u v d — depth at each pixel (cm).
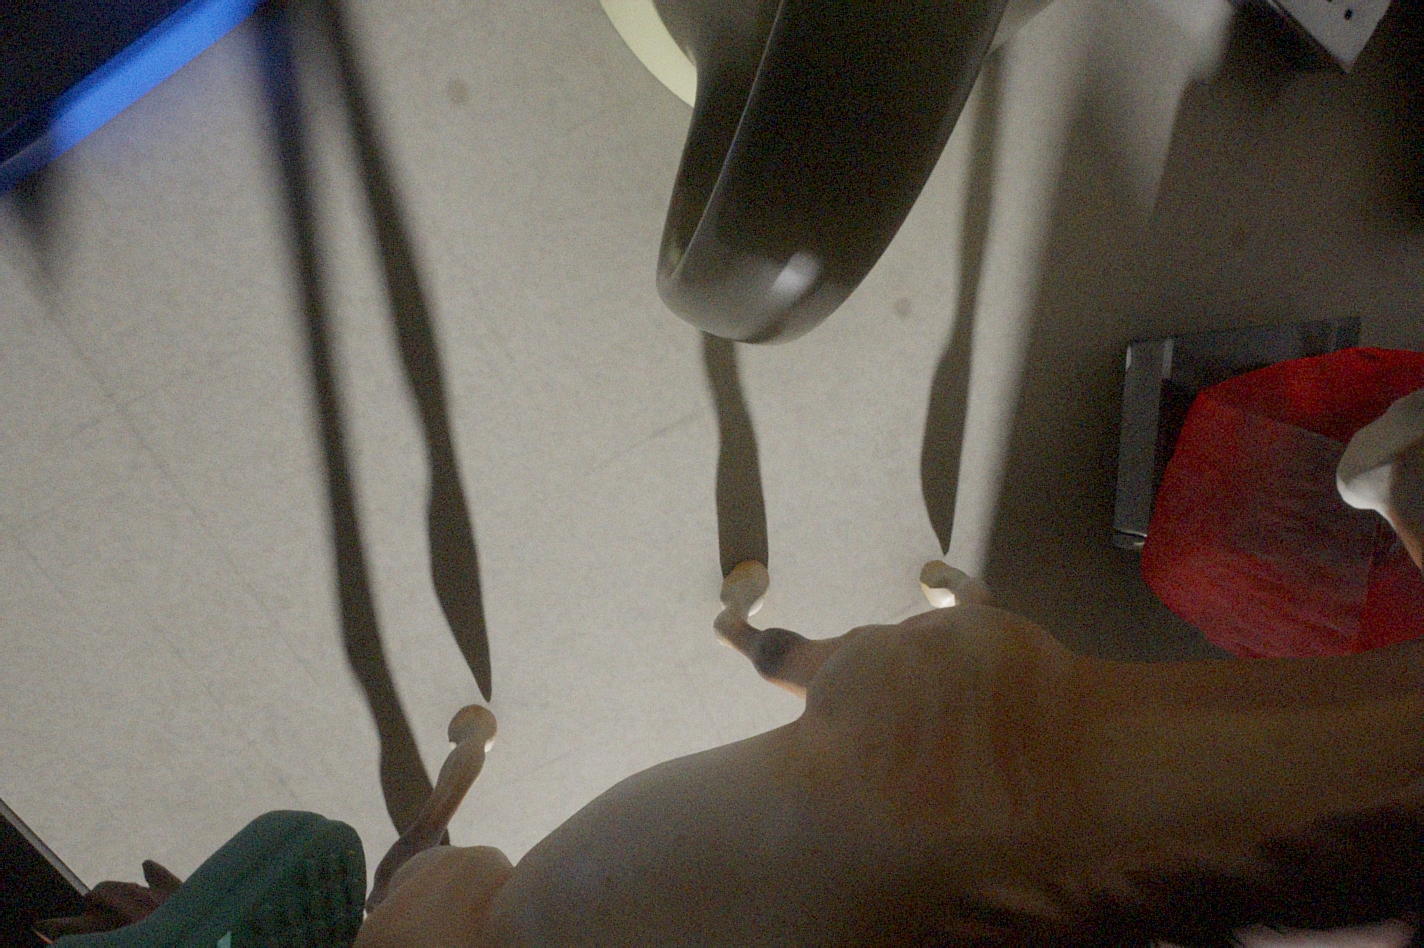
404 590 18.1
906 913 7.9
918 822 8.1
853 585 19.8
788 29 7.3
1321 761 6.5
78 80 13.6
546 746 19.8
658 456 18.1
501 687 19.2
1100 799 7.5
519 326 16.8
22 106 14.3
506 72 15.3
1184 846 6.9
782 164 7.9
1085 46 16.8
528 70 15.4
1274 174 18.3
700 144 13.5
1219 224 18.4
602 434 17.7
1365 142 18.4
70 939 7.2
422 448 17.2
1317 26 16.3
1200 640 21.9
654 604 19.1
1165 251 18.4
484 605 18.5
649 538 18.6
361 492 17.3
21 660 17.3
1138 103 17.3
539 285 16.6
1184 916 6.6
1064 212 17.8
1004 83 16.8
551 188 16.1
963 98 7.7
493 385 17.1
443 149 15.6
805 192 8.1
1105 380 19.2
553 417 17.5
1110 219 18.0
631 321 17.1
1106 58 16.9
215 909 7.7
